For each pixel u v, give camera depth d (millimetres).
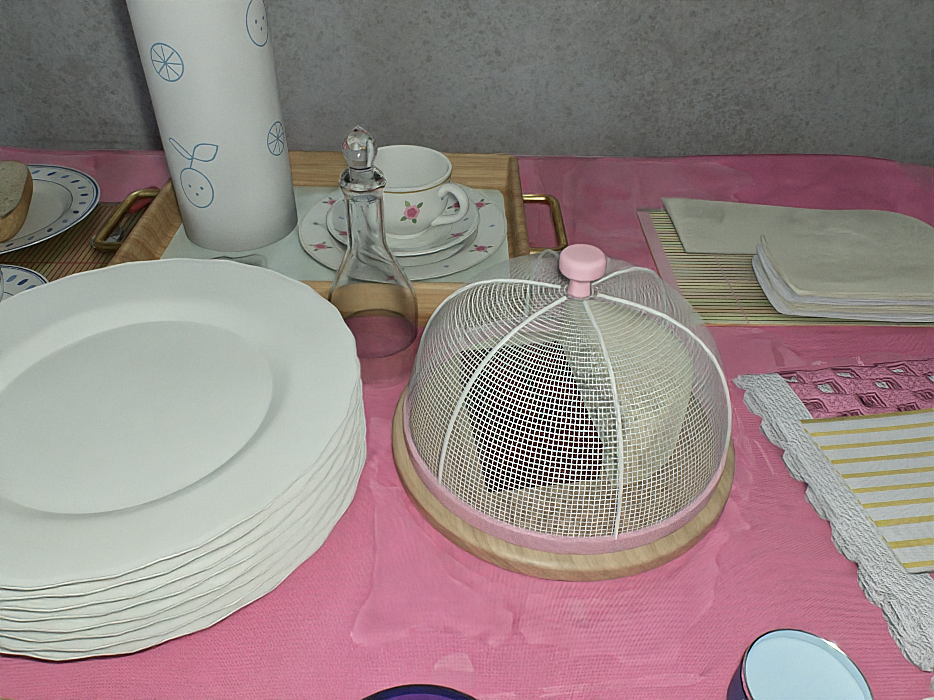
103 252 664
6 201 655
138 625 338
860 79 1016
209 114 580
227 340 462
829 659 343
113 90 1029
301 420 390
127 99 1037
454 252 648
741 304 612
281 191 655
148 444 391
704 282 638
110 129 1065
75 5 959
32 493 364
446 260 623
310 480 363
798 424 480
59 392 422
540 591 400
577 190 764
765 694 329
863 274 601
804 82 1019
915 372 525
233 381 432
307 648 373
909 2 953
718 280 641
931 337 583
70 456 384
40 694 353
